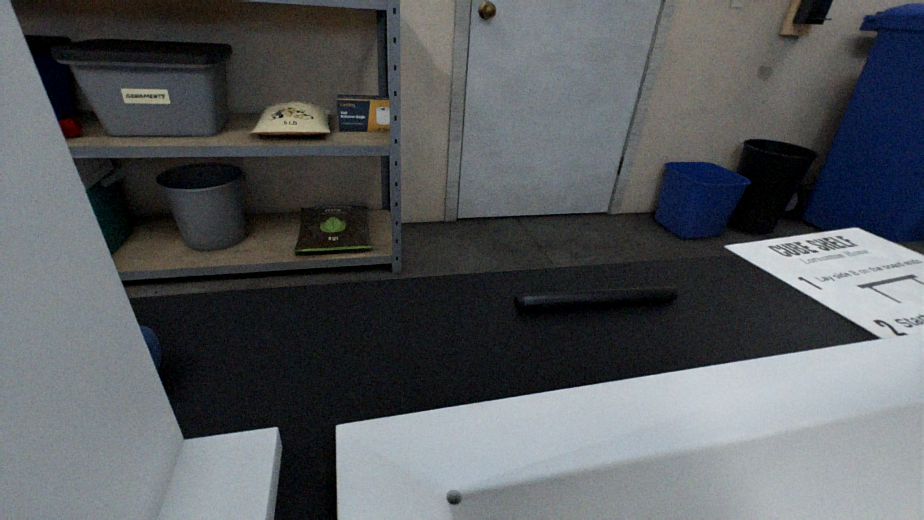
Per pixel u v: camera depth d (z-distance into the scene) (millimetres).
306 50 1678
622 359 304
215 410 247
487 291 365
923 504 207
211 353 284
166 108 1361
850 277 423
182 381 263
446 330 319
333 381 270
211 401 252
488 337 315
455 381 277
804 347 328
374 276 1723
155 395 185
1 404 106
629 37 1932
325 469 221
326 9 1625
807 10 1959
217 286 1601
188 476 196
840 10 2093
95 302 147
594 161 2212
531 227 2193
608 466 214
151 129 1388
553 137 2094
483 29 1781
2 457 105
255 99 1725
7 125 114
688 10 1930
